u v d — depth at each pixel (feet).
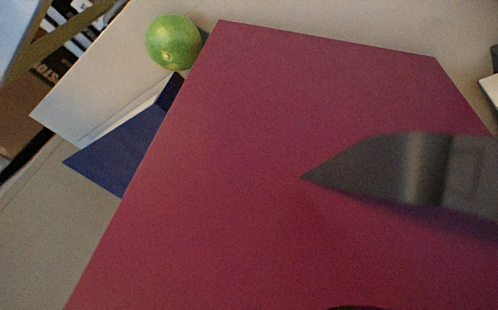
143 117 1.083
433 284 0.392
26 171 2.700
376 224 0.451
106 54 1.165
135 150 1.278
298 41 0.931
